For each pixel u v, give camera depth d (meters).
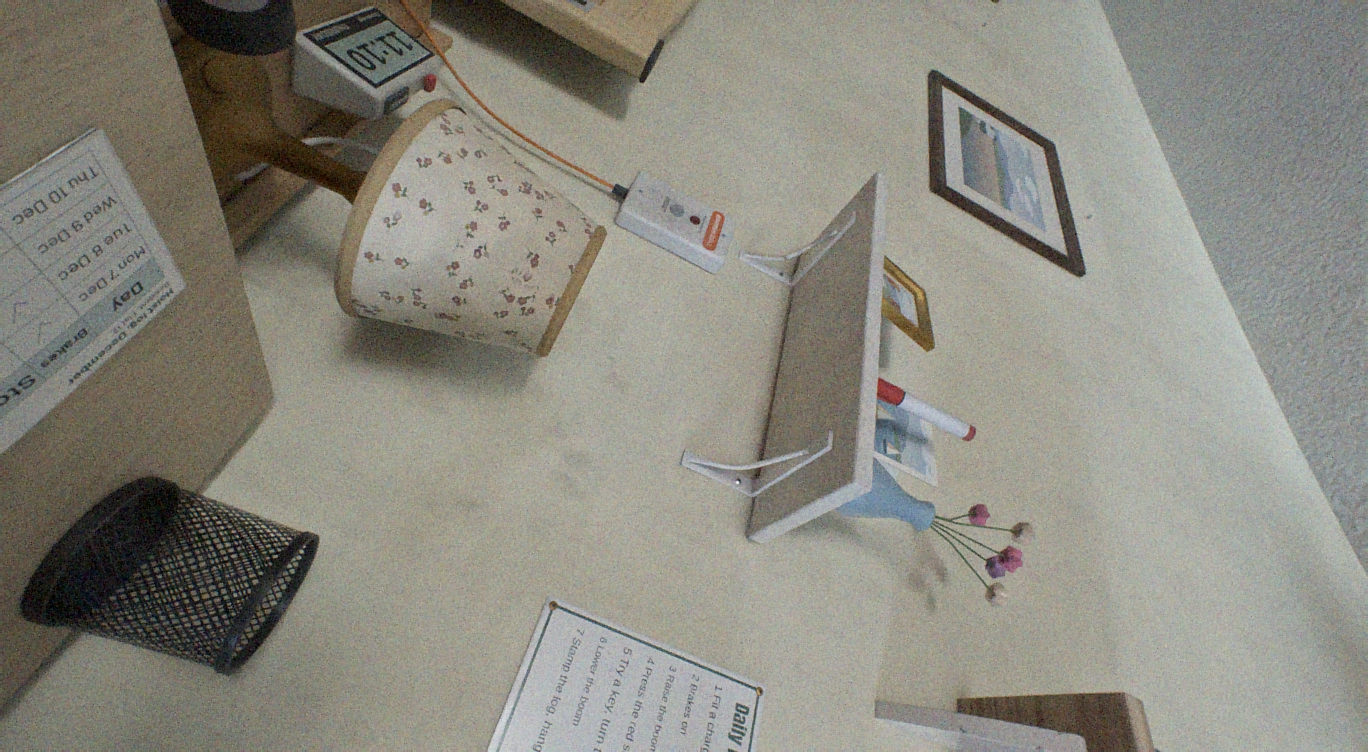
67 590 0.317
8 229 0.210
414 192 0.401
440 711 0.439
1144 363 1.115
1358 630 0.940
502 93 0.795
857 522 0.673
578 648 0.494
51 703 0.373
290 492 0.470
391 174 0.395
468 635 0.470
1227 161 1.587
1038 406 0.919
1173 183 1.688
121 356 0.292
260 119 0.449
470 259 0.421
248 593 0.398
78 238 0.236
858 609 0.618
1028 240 1.149
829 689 0.564
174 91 0.248
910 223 1.039
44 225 0.221
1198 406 1.110
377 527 0.482
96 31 0.209
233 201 0.530
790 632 0.576
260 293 0.538
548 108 0.816
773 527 0.569
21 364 0.240
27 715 0.368
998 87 1.541
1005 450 0.836
